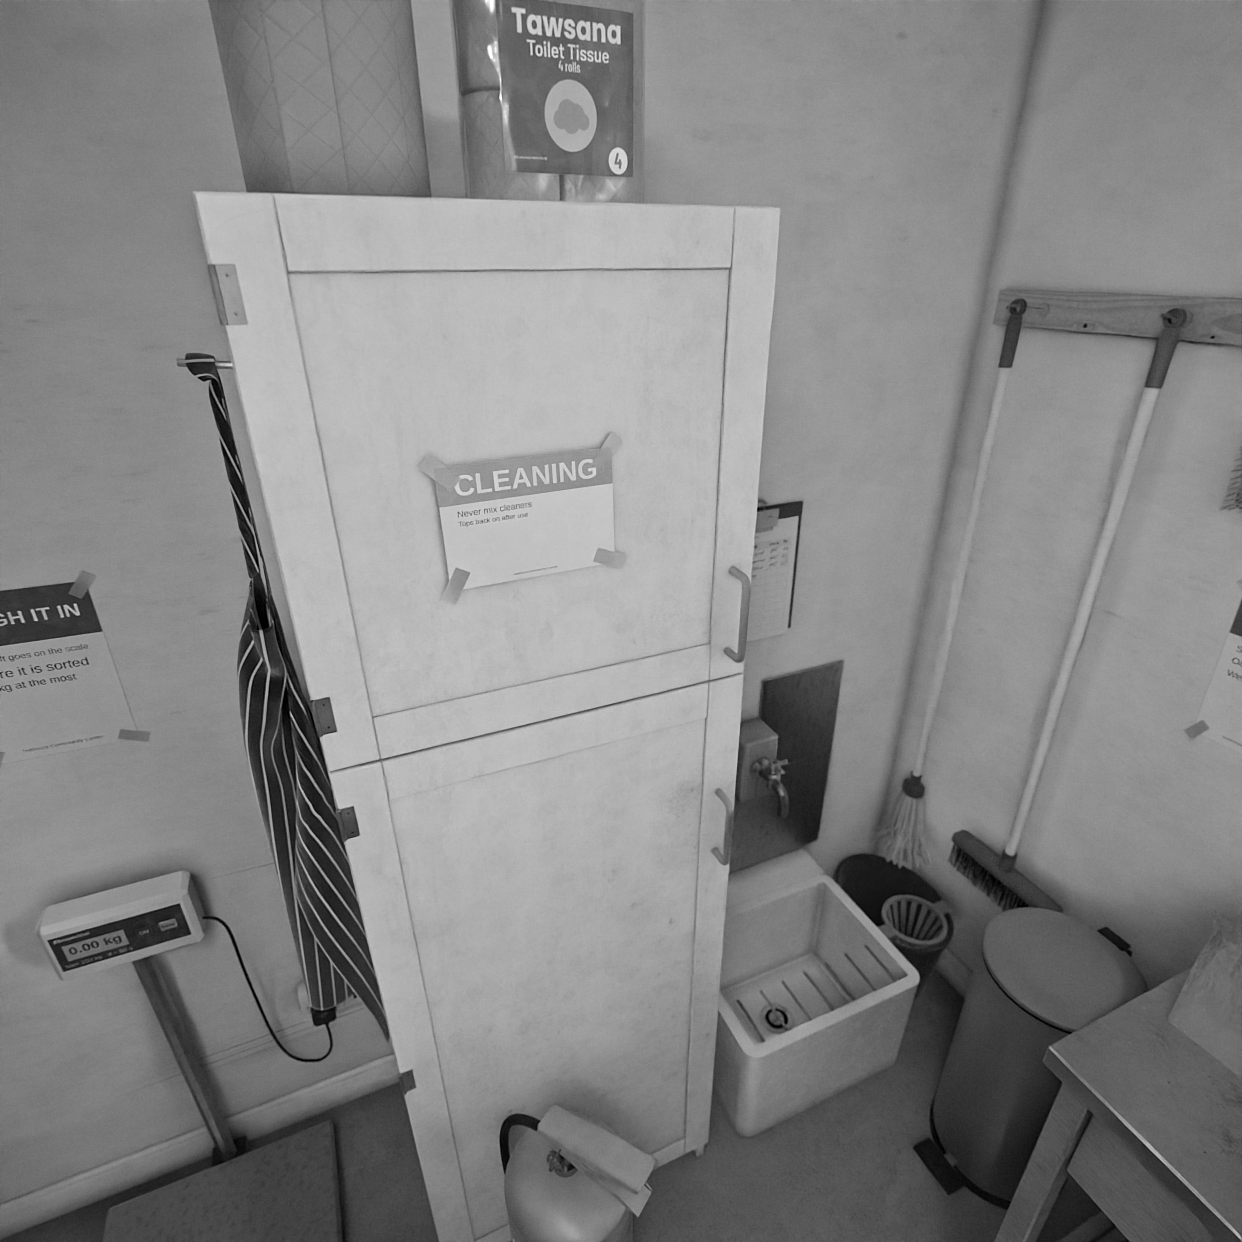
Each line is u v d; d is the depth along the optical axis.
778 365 1.493
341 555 0.802
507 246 0.740
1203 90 1.200
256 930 1.534
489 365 0.785
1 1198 1.547
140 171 0.977
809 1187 1.666
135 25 0.919
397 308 0.726
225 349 1.097
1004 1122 1.531
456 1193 1.361
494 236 0.732
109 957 1.309
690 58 1.195
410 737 0.925
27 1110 1.486
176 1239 1.499
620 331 0.828
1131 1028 1.057
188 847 1.396
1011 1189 1.598
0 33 0.876
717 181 1.293
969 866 1.997
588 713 1.026
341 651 0.842
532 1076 1.317
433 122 1.088
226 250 0.649
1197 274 1.254
